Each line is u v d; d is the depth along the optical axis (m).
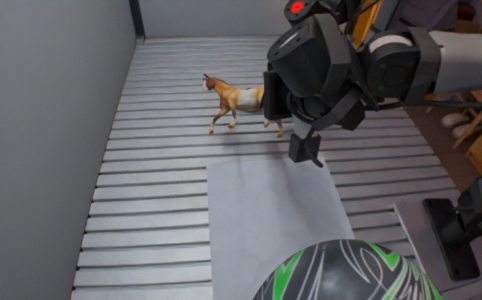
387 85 0.282
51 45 0.424
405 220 0.548
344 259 0.274
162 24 1.005
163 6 0.953
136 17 0.951
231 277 0.477
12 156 0.326
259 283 0.471
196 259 0.496
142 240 0.515
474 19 1.831
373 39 0.288
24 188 0.347
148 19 0.984
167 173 0.621
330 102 0.304
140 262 0.487
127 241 0.512
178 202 0.573
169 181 0.608
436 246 0.509
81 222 0.512
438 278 0.466
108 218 0.542
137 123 0.725
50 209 0.408
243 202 0.577
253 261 0.497
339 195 0.597
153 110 0.772
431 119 1.915
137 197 0.579
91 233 0.531
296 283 0.267
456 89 0.257
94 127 0.602
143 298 0.447
